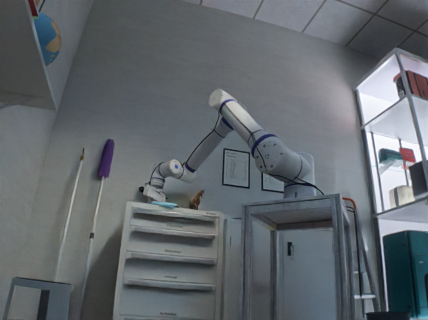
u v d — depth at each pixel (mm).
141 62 2774
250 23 3336
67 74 2499
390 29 3327
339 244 1213
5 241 1643
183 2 3191
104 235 2169
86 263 1896
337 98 3277
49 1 1724
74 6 2274
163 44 2913
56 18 1923
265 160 1466
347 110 3254
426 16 3088
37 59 1012
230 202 2519
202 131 2684
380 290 2549
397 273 2472
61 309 1285
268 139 1525
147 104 2637
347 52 3624
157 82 2742
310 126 3027
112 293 2043
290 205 1363
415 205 2395
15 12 817
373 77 3121
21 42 933
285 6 3192
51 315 1237
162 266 1669
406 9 3042
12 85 1154
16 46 949
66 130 2365
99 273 2067
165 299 1610
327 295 1990
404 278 2392
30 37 913
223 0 3173
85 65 2613
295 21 3373
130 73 2702
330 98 3246
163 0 3129
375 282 2606
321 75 3338
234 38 3185
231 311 1797
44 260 1996
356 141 3130
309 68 3325
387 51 3658
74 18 2352
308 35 3532
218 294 1692
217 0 3177
